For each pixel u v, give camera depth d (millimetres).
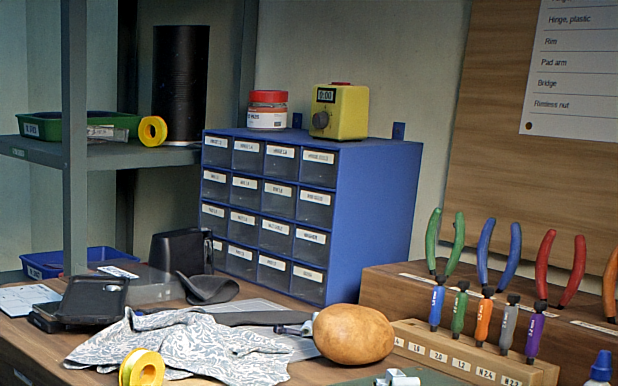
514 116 1077
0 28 2254
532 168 1067
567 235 1042
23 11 2268
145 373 924
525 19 1043
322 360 1031
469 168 1147
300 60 1410
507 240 1114
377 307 1147
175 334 1002
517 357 938
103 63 1964
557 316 948
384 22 1248
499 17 1073
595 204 1005
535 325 897
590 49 980
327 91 1215
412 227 1264
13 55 2292
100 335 1060
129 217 1959
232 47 1555
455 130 1156
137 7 1793
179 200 1785
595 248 1014
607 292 921
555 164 1040
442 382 949
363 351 976
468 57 1120
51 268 1833
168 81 1541
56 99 2199
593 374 850
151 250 1352
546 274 989
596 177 999
